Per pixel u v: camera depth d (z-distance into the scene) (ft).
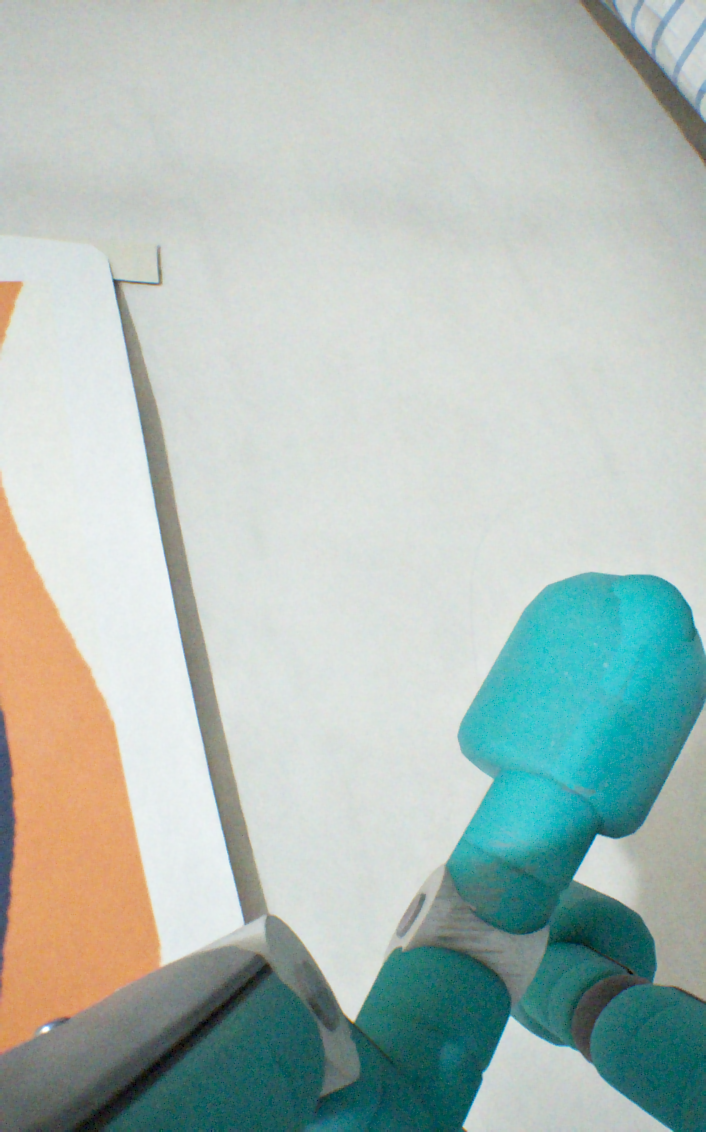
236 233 1.141
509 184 1.402
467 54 1.559
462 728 0.359
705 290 1.478
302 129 1.284
